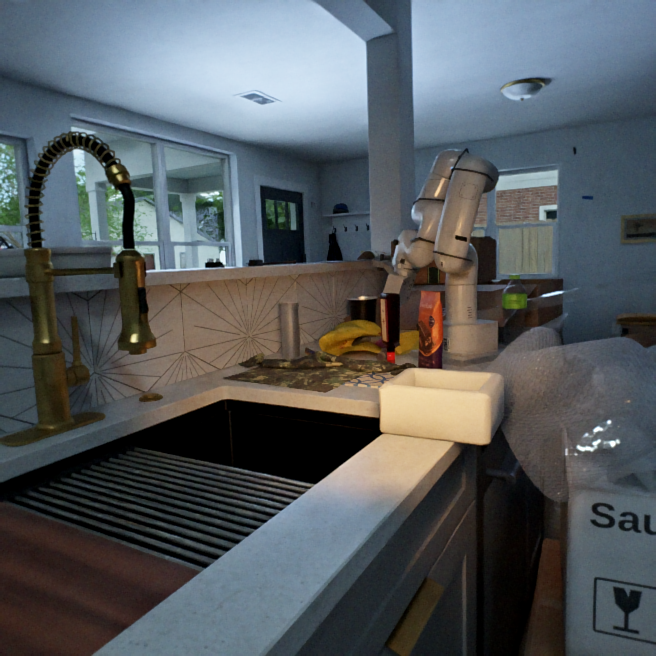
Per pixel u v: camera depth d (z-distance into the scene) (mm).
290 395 1066
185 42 3016
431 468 666
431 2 2652
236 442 1153
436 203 1301
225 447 1144
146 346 738
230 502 693
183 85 3736
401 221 2390
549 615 961
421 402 759
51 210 3749
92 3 2532
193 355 1243
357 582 550
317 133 5305
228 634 378
